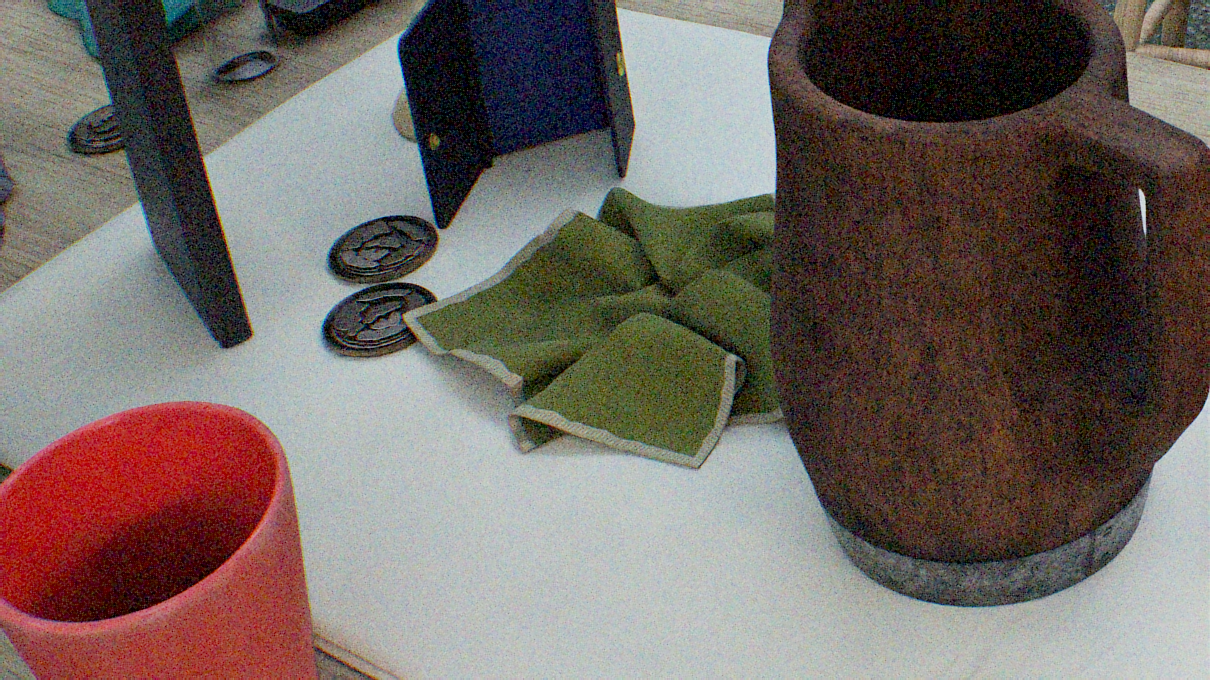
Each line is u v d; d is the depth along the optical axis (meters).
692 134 0.941
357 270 0.850
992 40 0.668
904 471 0.629
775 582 0.685
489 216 0.888
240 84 1.016
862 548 0.671
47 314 0.834
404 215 0.885
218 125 0.979
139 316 0.832
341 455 0.748
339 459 0.746
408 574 0.689
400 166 0.929
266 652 0.580
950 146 0.579
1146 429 0.619
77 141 0.970
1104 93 0.598
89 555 0.615
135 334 0.820
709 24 1.042
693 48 1.011
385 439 0.756
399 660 0.653
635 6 1.064
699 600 0.679
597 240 0.821
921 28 0.665
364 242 0.866
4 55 1.068
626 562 0.695
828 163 0.593
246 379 0.791
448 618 0.670
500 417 0.766
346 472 0.739
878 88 0.673
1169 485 0.722
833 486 0.653
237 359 0.803
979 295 0.605
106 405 0.776
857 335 0.617
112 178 0.940
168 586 0.639
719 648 0.659
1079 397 0.627
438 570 0.691
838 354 0.624
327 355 0.803
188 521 0.633
